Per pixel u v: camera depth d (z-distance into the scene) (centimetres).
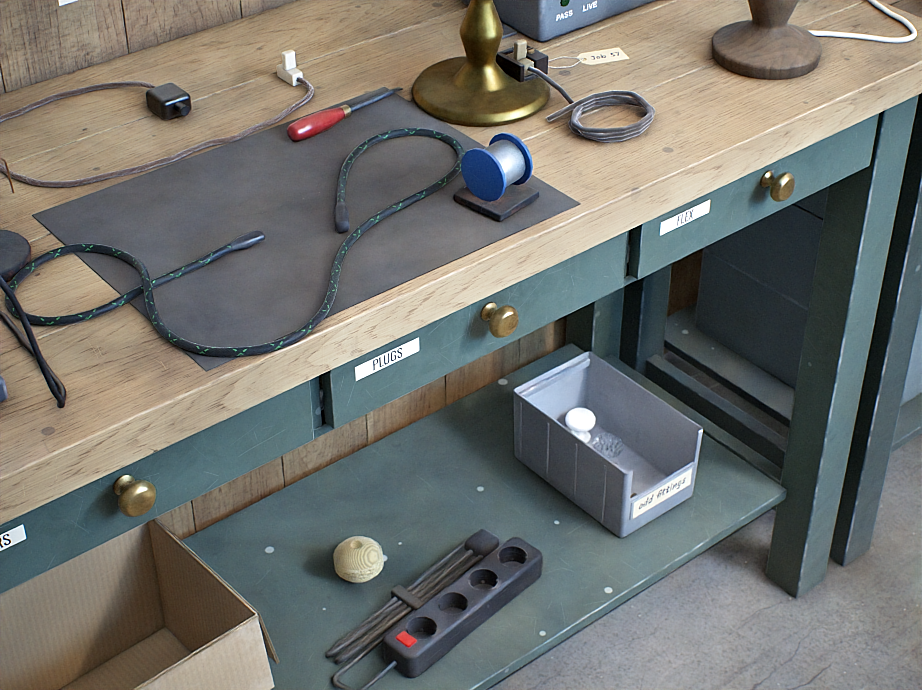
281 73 170.1
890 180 190.8
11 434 121.6
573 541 214.1
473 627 199.8
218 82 170.0
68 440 121.1
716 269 252.9
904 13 184.3
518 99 163.5
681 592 232.2
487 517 218.0
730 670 219.9
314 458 229.0
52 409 124.2
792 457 219.4
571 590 206.5
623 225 152.9
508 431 233.2
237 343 131.1
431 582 206.1
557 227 146.5
